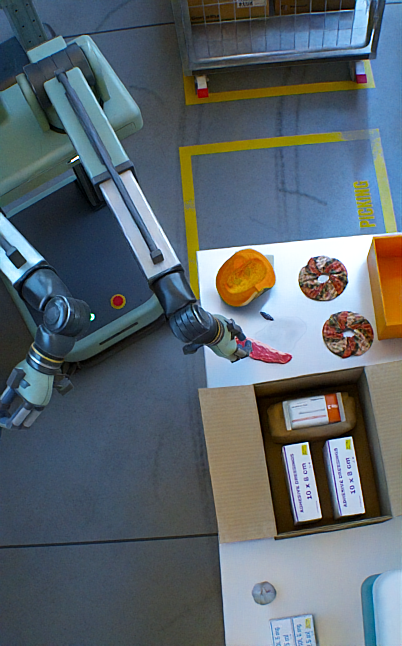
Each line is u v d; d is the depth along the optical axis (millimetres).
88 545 2704
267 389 1754
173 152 3023
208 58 2829
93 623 2636
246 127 3011
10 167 1843
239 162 2978
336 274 1902
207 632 2583
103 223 2698
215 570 2630
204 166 2992
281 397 1852
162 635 2599
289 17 2879
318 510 1658
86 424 2808
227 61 2862
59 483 2769
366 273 1902
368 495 1771
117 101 1851
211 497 2692
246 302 1856
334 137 2956
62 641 2633
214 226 2927
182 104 3071
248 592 1758
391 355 1846
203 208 2950
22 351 2903
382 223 2850
